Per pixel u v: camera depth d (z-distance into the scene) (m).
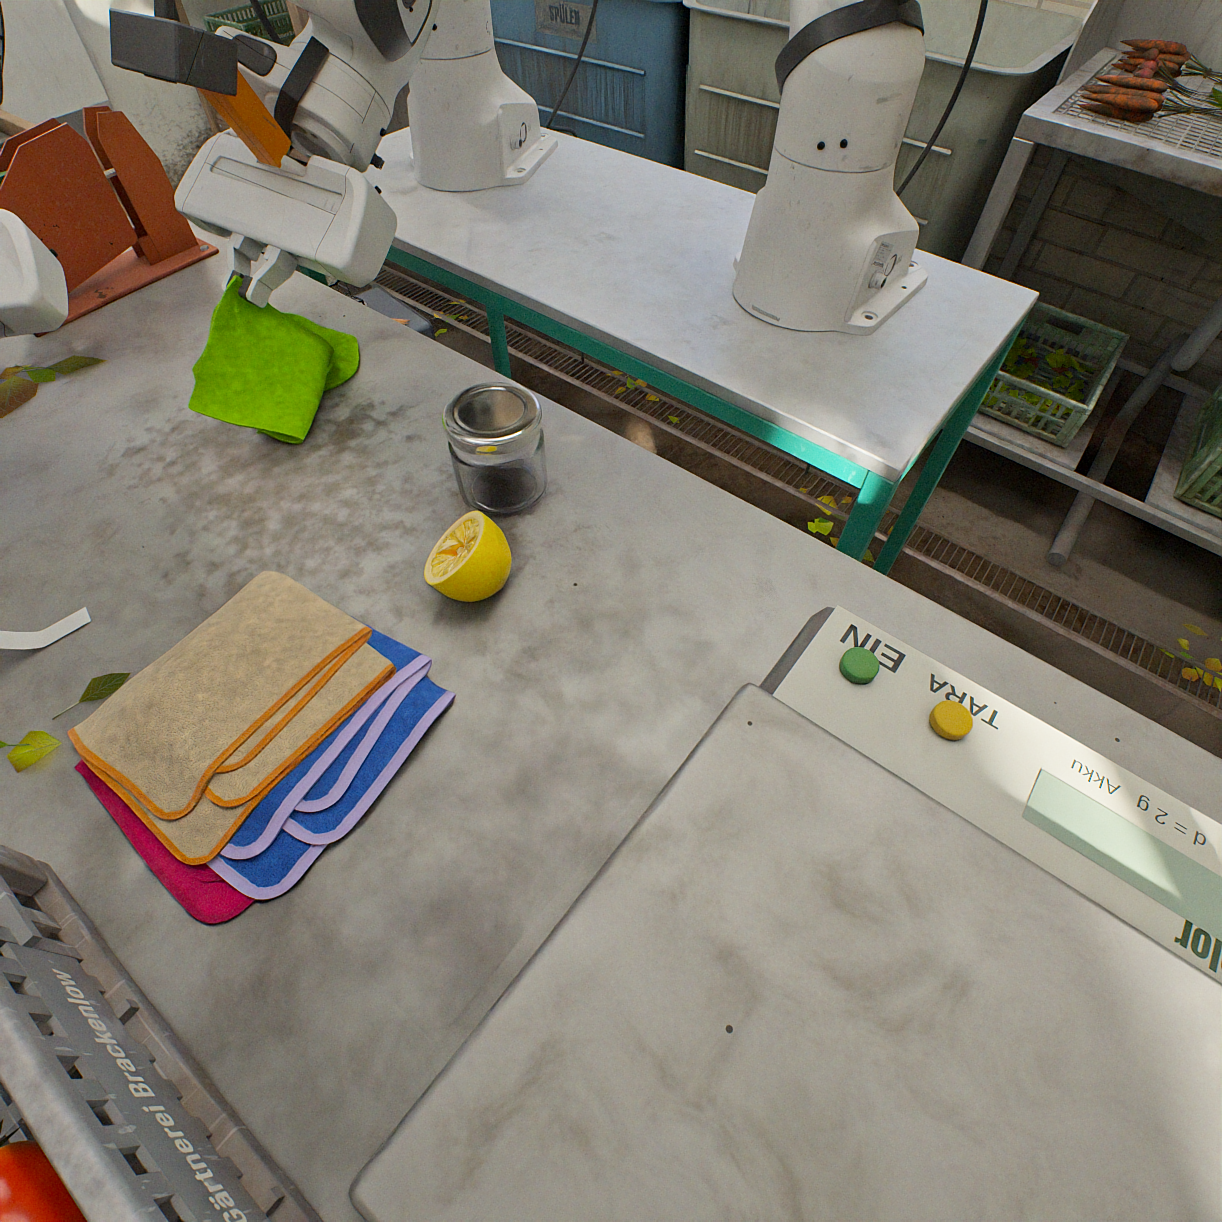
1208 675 1.420
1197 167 1.004
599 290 0.692
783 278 0.625
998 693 0.413
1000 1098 0.223
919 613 0.449
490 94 0.781
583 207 0.810
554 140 0.920
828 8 0.481
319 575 0.469
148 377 0.609
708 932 0.257
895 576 1.589
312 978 0.320
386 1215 0.206
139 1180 0.192
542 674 0.421
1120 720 0.401
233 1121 0.269
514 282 0.702
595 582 0.465
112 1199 0.180
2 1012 0.209
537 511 0.505
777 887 0.267
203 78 0.400
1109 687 1.408
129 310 0.681
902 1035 0.236
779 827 0.281
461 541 0.442
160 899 0.340
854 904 0.263
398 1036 0.306
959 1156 0.214
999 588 1.566
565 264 0.725
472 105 0.776
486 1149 0.216
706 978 0.247
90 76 2.394
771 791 0.290
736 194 0.834
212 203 0.524
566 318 0.673
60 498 0.516
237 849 0.340
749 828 0.281
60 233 0.642
